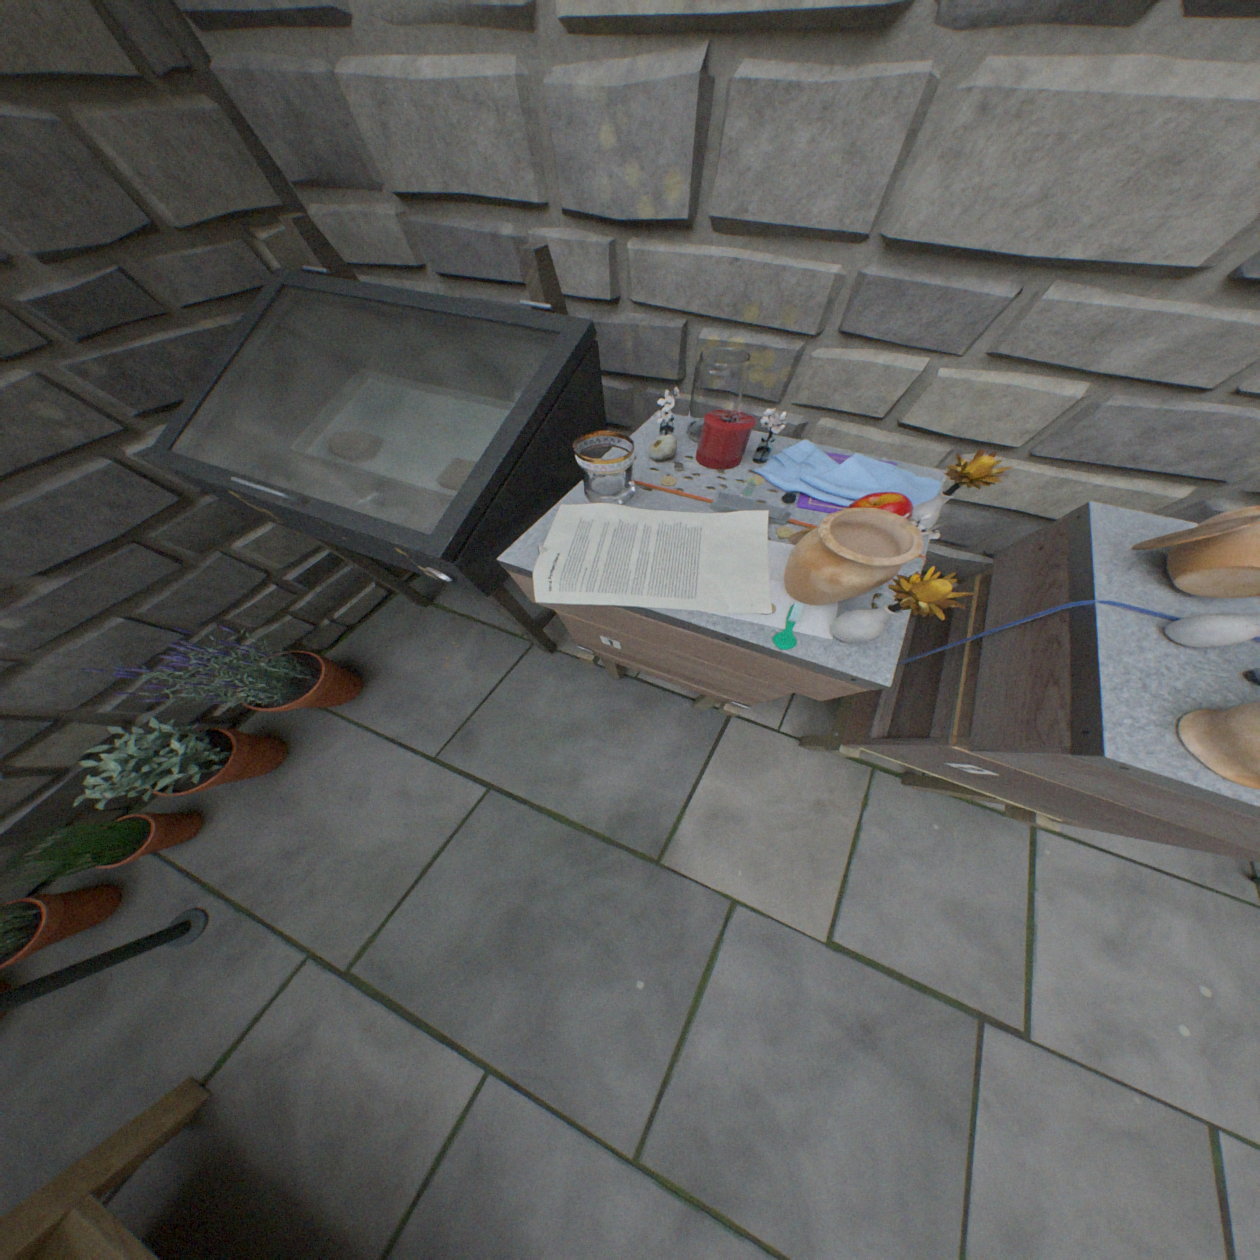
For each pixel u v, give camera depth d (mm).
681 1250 650
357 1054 776
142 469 730
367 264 780
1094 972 844
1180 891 925
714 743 1124
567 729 1143
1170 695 353
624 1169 697
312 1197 680
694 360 715
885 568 311
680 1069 765
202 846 977
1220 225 377
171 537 805
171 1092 725
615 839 985
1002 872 946
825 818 1011
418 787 1055
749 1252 649
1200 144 344
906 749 625
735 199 490
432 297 608
